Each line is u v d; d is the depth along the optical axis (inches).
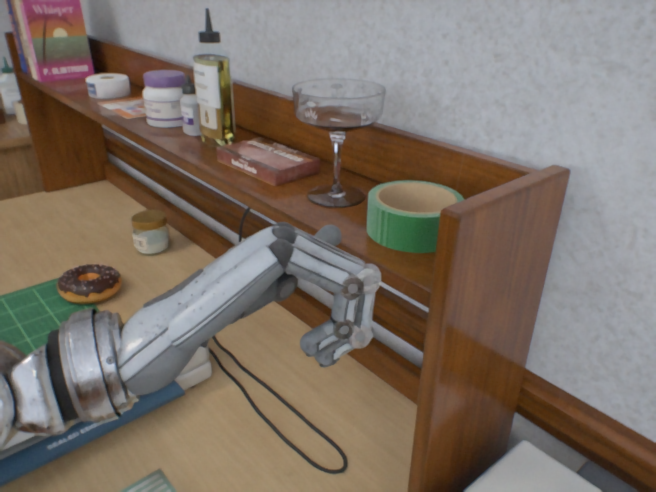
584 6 19.42
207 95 30.17
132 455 27.02
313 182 27.26
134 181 53.68
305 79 31.96
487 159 22.25
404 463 26.85
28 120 52.27
